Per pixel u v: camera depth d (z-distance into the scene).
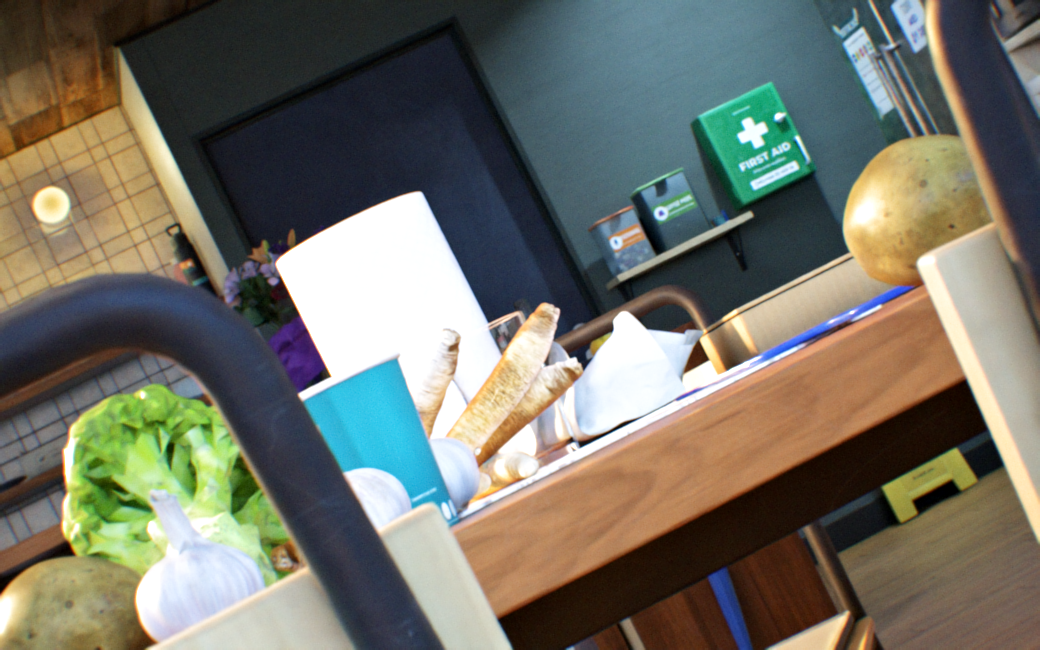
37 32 7.284
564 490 1.071
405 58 8.139
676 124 8.165
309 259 1.839
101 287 0.629
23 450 8.598
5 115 8.129
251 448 0.637
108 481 1.364
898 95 7.115
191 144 7.920
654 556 1.377
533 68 8.117
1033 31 6.332
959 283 0.783
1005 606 5.223
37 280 8.679
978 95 0.757
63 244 8.708
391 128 8.103
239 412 0.634
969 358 0.789
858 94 8.272
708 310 2.583
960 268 0.783
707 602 5.625
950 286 0.783
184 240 8.551
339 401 1.225
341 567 0.638
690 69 8.196
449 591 0.670
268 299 5.829
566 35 8.148
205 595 1.062
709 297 8.109
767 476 1.085
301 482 0.636
